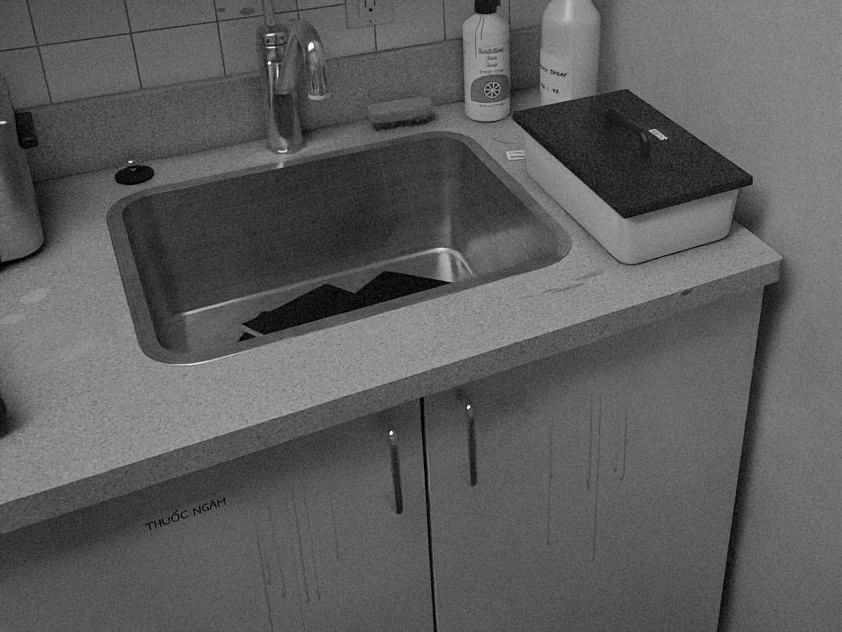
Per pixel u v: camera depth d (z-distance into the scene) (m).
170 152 1.371
